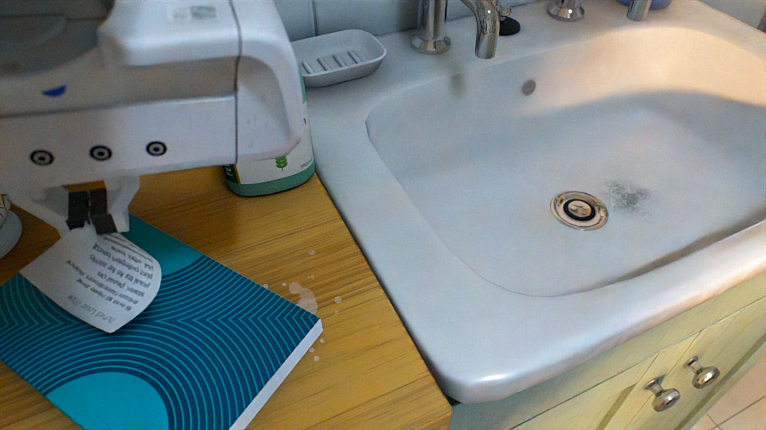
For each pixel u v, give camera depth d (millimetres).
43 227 414
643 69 695
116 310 280
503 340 340
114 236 274
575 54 639
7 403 311
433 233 408
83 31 182
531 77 631
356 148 482
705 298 383
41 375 307
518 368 326
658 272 380
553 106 675
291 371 326
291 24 585
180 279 357
